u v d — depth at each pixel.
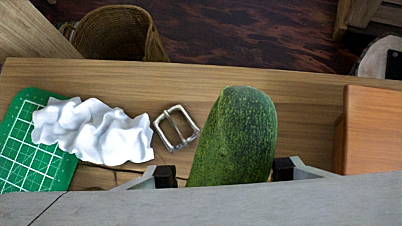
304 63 1.224
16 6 0.427
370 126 0.228
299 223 0.078
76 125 0.327
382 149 0.221
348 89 0.241
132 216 0.090
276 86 0.319
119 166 0.316
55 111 0.324
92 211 0.094
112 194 0.105
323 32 1.258
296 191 0.096
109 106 0.341
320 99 0.308
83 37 1.001
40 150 0.331
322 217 0.080
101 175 0.315
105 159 0.296
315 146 0.293
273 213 0.085
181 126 0.320
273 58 1.251
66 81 0.361
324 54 1.224
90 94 0.350
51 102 0.340
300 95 0.312
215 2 1.388
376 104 0.233
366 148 0.223
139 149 0.308
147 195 0.103
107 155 0.296
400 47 0.873
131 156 0.306
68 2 1.535
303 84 0.316
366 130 0.228
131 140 0.307
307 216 0.081
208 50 1.307
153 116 0.329
